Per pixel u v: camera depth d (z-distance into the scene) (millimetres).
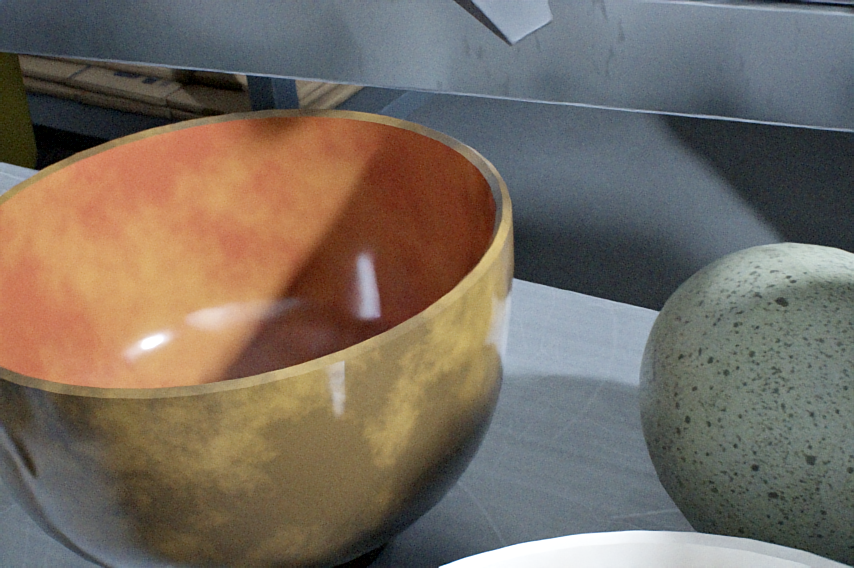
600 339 530
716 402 415
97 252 493
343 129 490
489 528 471
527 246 2477
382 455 418
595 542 361
